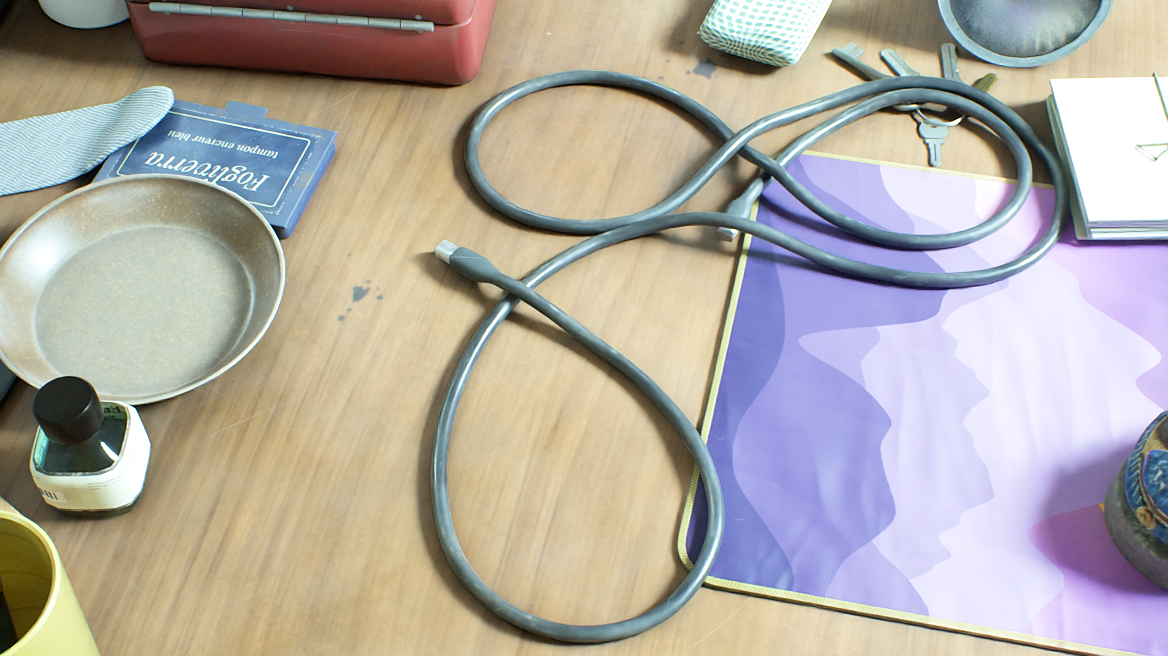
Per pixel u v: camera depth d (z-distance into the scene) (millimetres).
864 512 756
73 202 850
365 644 723
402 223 873
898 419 787
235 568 748
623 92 930
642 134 910
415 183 890
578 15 970
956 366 806
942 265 845
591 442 786
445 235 867
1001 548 743
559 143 906
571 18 968
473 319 833
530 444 786
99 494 745
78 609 658
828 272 843
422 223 873
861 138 905
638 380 799
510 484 772
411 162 900
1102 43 947
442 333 827
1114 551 741
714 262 852
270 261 836
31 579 680
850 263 836
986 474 767
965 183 879
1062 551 742
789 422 787
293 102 930
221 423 797
